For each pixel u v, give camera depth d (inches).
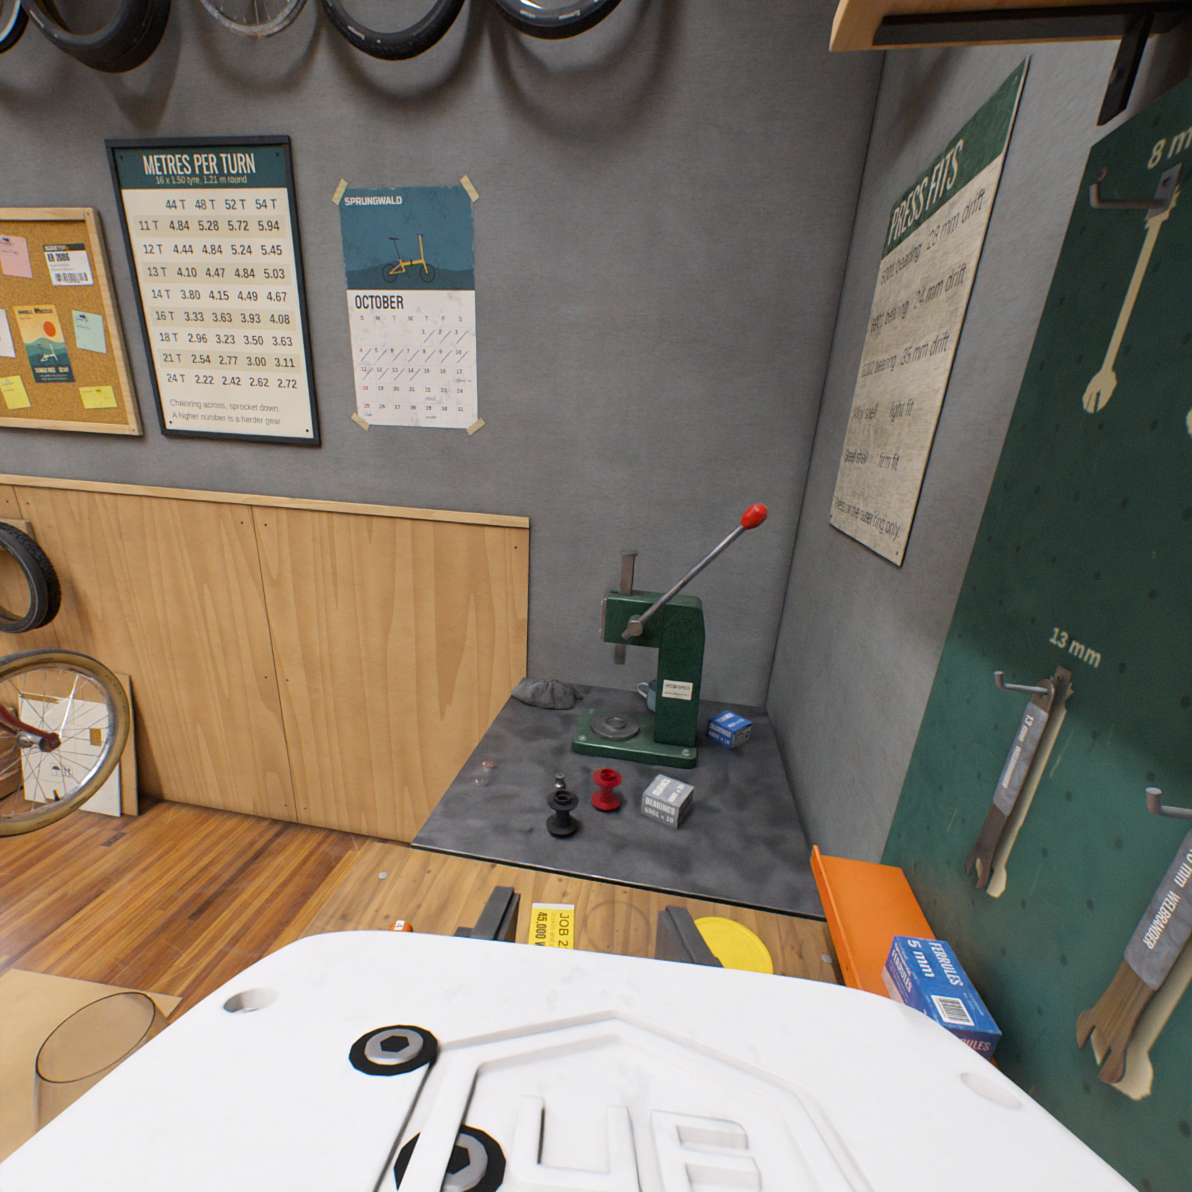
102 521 72.86
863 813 32.44
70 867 74.31
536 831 39.96
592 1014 2.53
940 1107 2.19
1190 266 13.51
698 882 36.23
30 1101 49.23
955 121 30.28
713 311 53.23
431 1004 2.48
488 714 72.13
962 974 17.84
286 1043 2.13
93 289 62.75
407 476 63.94
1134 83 17.34
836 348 50.54
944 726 22.60
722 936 24.34
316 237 57.29
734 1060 2.31
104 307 62.89
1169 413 13.64
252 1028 2.22
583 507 61.55
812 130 47.57
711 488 58.53
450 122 51.97
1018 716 18.06
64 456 71.07
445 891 29.49
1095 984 13.96
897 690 29.67
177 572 73.41
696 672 47.12
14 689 85.78
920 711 26.83
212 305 61.22
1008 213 23.85
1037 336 19.28
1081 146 19.54
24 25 53.89
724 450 57.09
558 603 65.77
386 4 49.90
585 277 54.19
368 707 75.12
